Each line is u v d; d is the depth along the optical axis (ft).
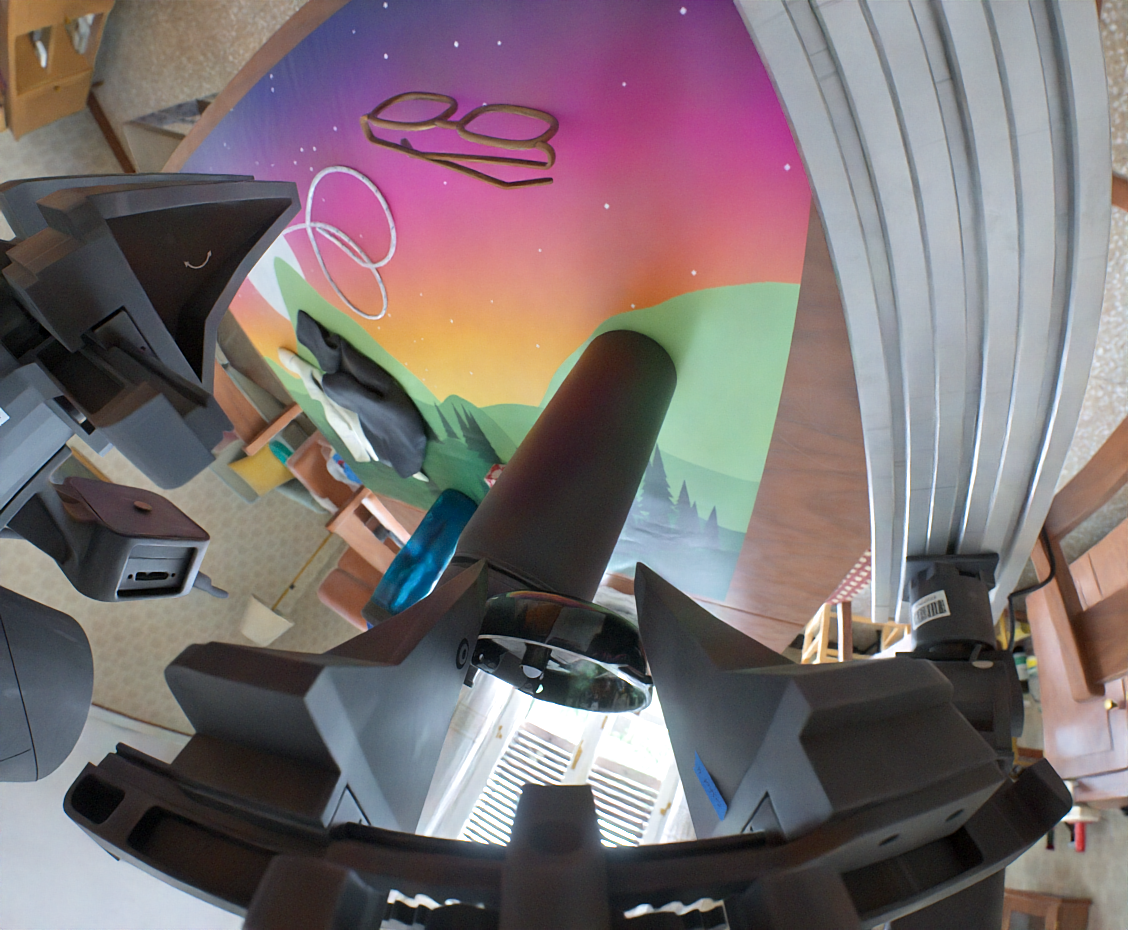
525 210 0.750
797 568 1.255
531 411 1.240
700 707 0.231
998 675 0.490
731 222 0.608
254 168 0.910
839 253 0.464
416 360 1.298
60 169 3.650
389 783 0.190
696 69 0.452
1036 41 0.176
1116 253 1.306
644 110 0.527
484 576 0.378
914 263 0.420
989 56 0.216
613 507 0.618
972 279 0.403
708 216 0.618
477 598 0.346
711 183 0.574
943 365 0.489
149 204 0.183
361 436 1.841
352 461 2.410
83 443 5.150
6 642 0.172
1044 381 0.423
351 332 1.339
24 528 0.210
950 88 0.271
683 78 0.469
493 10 0.470
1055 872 1.751
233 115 0.780
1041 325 0.367
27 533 0.214
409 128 0.572
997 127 0.260
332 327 1.369
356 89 0.647
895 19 0.242
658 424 0.779
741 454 0.995
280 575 9.728
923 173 0.341
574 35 0.471
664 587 0.331
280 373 1.924
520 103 0.586
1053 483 0.493
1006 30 0.188
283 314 1.457
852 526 0.999
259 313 1.544
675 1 0.388
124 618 5.979
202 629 7.689
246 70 0.666
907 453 0.631
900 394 0.581
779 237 0.589
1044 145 0.240
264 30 2.463
